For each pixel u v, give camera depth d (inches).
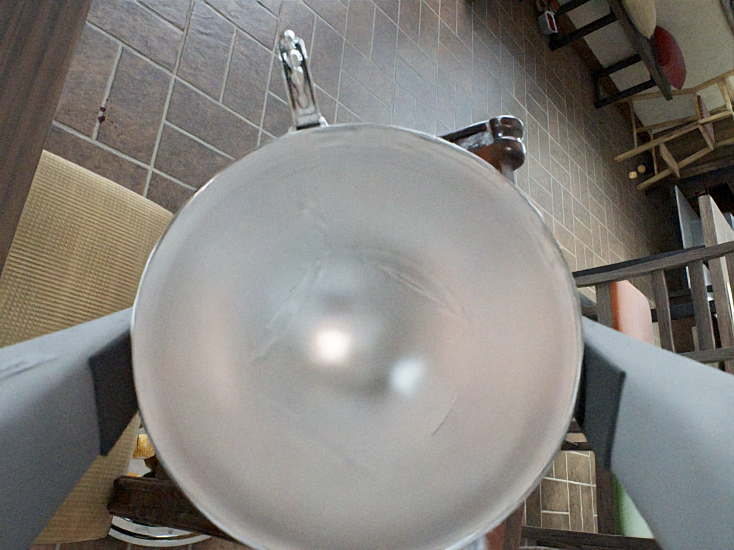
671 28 145.46
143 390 3.82
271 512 4.37
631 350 3.65
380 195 5.28
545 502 92.09
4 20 14.83
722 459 2.48
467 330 5.60
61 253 25.32
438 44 95.74
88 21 48.94
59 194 25.81
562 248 118.87
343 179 5.07
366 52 79.38
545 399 4.30
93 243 26.48
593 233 135.19
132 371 3.78
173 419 4.19
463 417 5.33
